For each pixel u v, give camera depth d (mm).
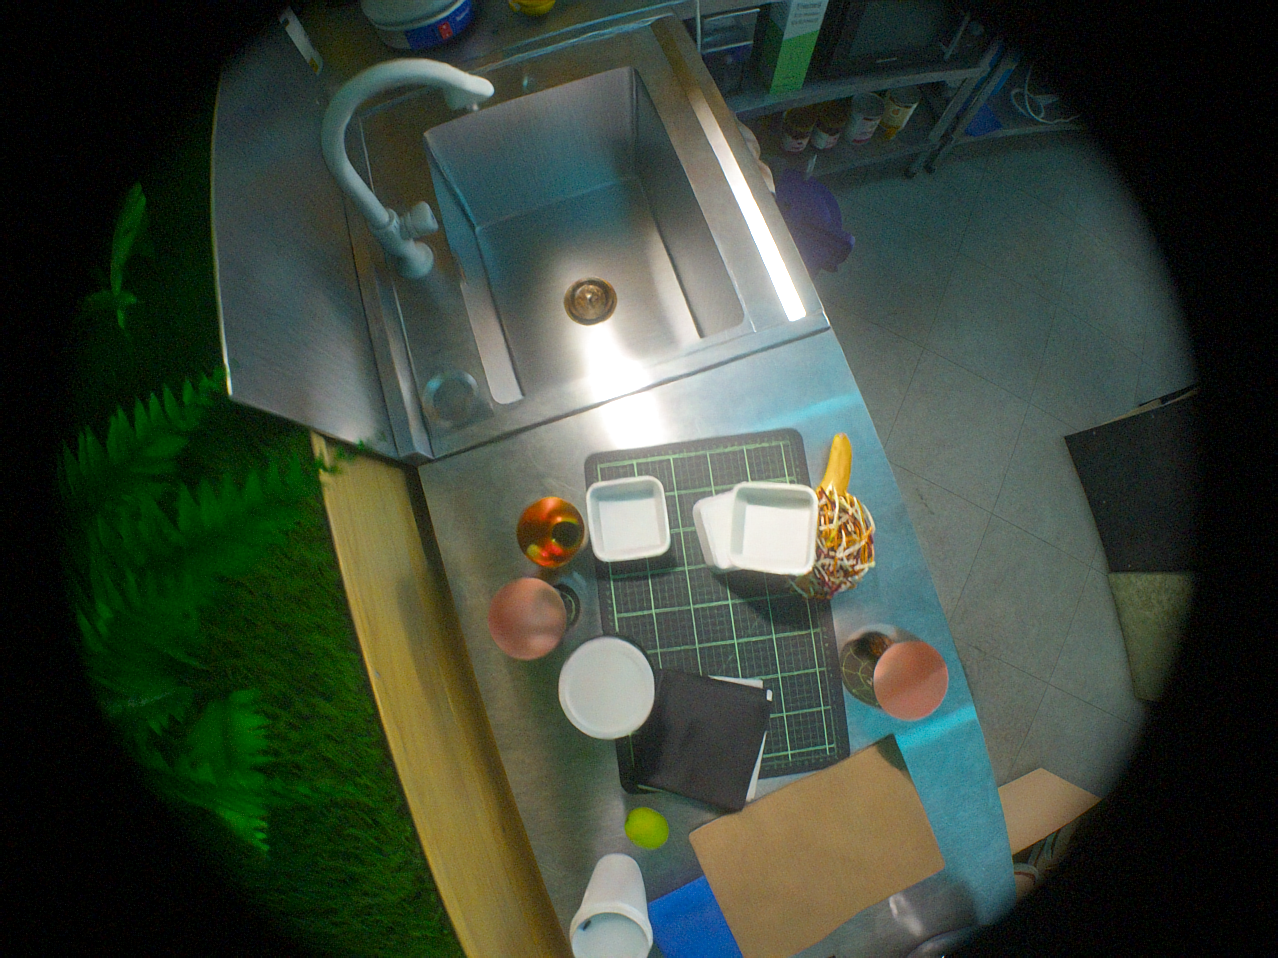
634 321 1016
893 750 611
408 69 448
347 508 524
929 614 638
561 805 624
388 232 645
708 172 751
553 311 1027
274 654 443
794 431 676
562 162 966
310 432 478
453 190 932
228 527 258
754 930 563
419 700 535
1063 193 1622
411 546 648
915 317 1574
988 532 1469
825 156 1462
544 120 854
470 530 679
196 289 485
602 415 694
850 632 640
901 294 1586
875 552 653
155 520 232
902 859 589
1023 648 1414
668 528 625
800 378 690
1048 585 1436
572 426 693
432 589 667
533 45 793
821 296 1596
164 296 492
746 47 1005
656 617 650
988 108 1459
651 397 695
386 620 527
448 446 697
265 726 421
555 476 685
